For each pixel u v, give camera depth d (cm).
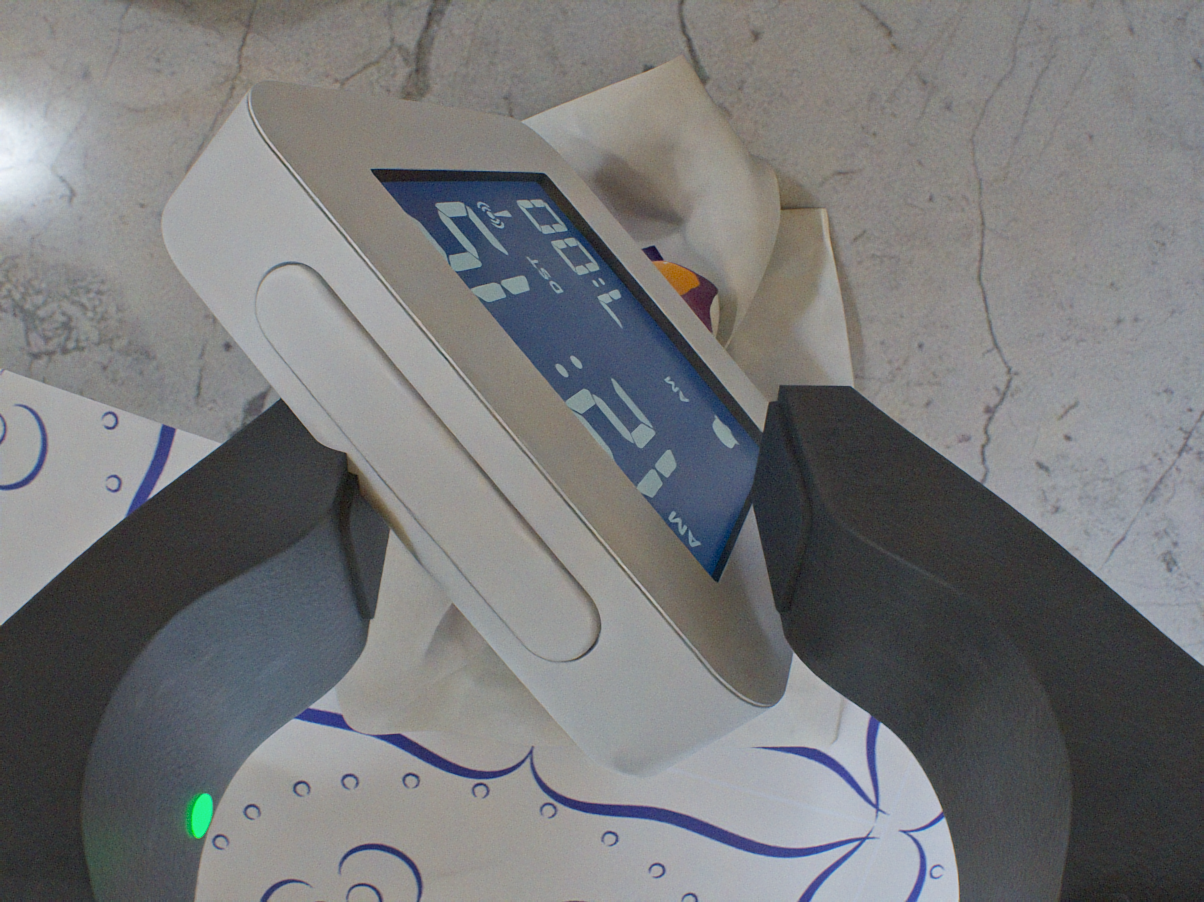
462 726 24.9
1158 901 5.2
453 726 25.0
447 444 8.3
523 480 8.2
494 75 24.2
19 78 23.4
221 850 25.4
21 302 23.9
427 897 25.8
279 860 25.5
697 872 26.2
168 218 8.7
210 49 23.7
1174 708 6.4
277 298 8.3
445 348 8.1
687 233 22.1
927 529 8.0
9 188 23.6
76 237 23.8
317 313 8.3
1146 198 25.4
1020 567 7.7
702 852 26.1
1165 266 25.5
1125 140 25.2
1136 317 25.6
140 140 23.8
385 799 25.5
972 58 24.8
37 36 23.4
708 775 26.0
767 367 24.6
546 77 24.2
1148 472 25.9
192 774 7.6
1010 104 25.0
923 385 25.4
